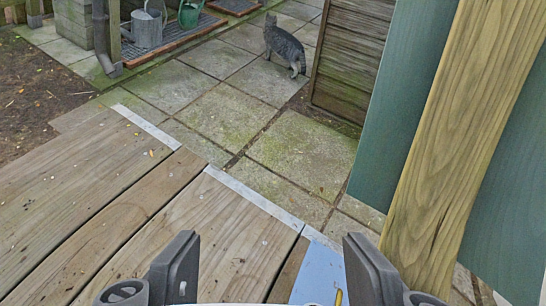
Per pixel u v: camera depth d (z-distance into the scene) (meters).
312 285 0.442
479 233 0.569
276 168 1.753
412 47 0.556
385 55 0.583
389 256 0.566
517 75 0.408
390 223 0.550
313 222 1.491
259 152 1.842
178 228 0.592
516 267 0.557
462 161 0.466
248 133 1.968
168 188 0.665
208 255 0.555
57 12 2.706
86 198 0.625
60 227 0.577
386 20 1.881
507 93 0.418
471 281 1.389
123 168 0.696
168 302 0.092
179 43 2.800
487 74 0.425
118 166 0.700
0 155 1.651
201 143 1.861
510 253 0.555
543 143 0.491
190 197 0.652
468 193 0.472
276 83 2.472
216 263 0.545
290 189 1.643
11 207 0.606
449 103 0.458
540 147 0.494
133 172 0.690
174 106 2.121
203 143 1.863
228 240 0.582
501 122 0.430
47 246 0.553
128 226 0.585
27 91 2.095
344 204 1.591
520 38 0.398
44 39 2.688
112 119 0.826
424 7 0.532
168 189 0.663
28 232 0.571
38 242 0.559
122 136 0.779
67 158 0.703
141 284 0.090
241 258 0.556
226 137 1.921
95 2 2.066
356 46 2.000
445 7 0.516
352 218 1.532
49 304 0.501
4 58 2.394
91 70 2.372
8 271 0.533
